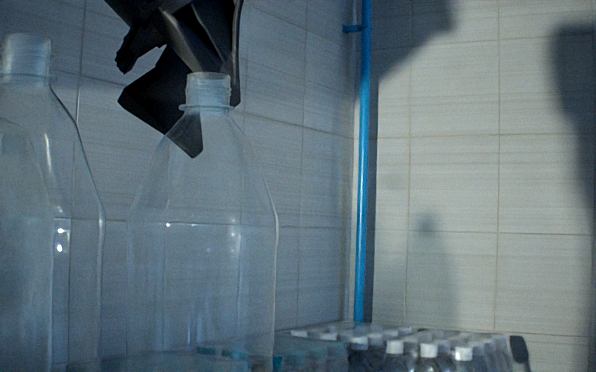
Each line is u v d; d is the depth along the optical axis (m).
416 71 1.767
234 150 1.450
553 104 1.600
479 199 1.676
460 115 1.708
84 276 1.136
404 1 1.791
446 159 1.720
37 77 1.056
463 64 1.709
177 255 1.315
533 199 1.613
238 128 1.460
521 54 1.641
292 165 1.617
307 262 1.669
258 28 1.512
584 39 1.569
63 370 1.096
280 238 1.581
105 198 1.173
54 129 1.085
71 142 1.113
